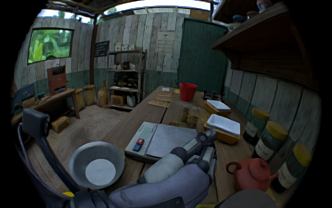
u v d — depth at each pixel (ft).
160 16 5.329
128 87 6.893
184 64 3.103
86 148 0.555
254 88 1.565
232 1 0.984
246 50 1.529
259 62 1.232
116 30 6.003
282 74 0.712
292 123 0.567
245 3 0.842
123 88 6.459
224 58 2.799
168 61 6.416
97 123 5.270
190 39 2.785
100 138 4.217
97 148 0.608
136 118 1.258
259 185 0.299
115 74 7.267
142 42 6.195
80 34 4.980
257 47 1.108
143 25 5.707
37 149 1.785
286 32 0.290
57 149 2.598
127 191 0.173
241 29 0.858
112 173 0.523
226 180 0.529
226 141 0.912
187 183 0.197
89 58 6.999
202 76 3.139
